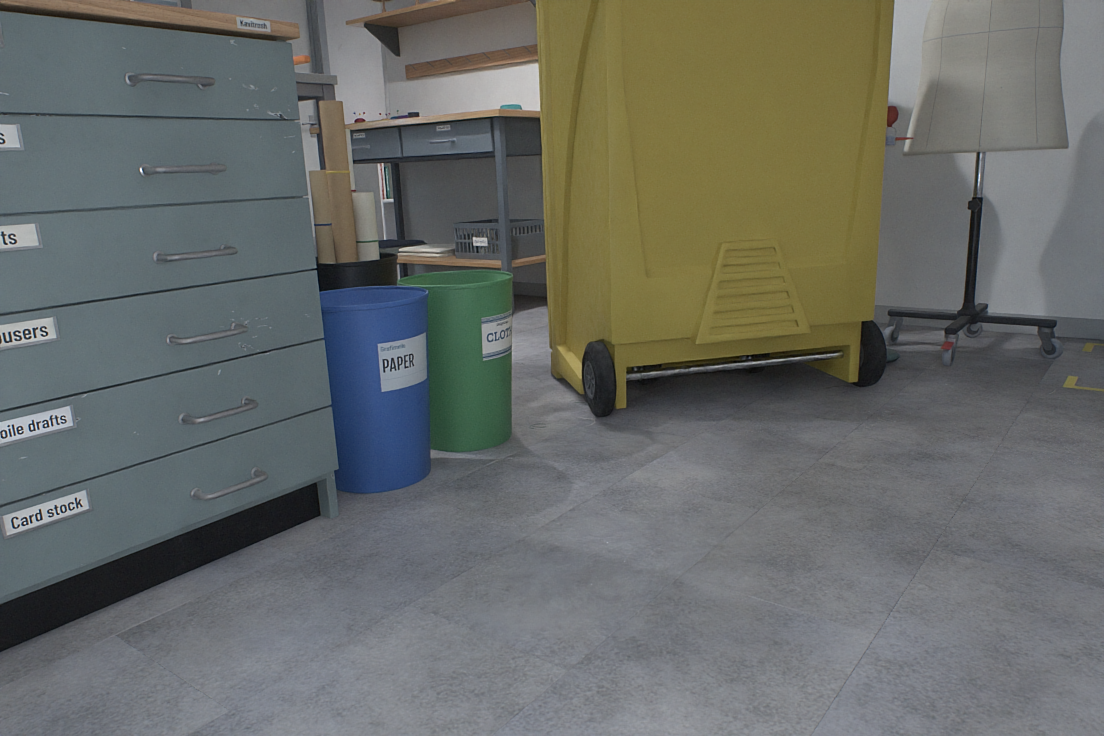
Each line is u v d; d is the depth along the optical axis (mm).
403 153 3858
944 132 2462
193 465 1317
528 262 3734
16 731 995
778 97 2016
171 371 1270
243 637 1179
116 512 1226
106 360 1190
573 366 2332
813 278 2138
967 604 1186
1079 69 2653
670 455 1844
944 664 1049
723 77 1970
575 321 2368
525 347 3030
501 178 3523
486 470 1799
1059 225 2779
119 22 1177
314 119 5739
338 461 1690
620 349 2085
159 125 1213
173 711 1020
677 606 1213
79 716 1018
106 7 1125
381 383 1634
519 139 3635
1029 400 2136
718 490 1636
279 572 1370
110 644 1176
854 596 1221
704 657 1086
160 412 1263
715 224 2056
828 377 2442
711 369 2198
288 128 1385
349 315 1583
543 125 2382
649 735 941
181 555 1371
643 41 1902
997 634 1110
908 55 2949
